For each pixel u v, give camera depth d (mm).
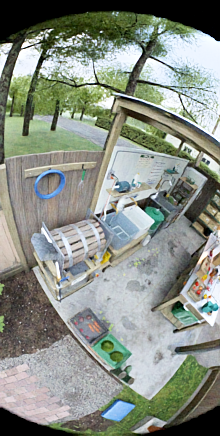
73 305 1874
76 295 2005
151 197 3034
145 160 1984
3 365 773
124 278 2468
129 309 2055
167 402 707
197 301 1437
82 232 1544
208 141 675
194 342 1691
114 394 901
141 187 2236
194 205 4469
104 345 1141
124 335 1706
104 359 1032
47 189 1353
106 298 2107
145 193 2815
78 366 1193
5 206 1063
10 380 624
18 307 1544
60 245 1265
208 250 2343
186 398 693
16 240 1418
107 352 1152
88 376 1099
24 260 1742
